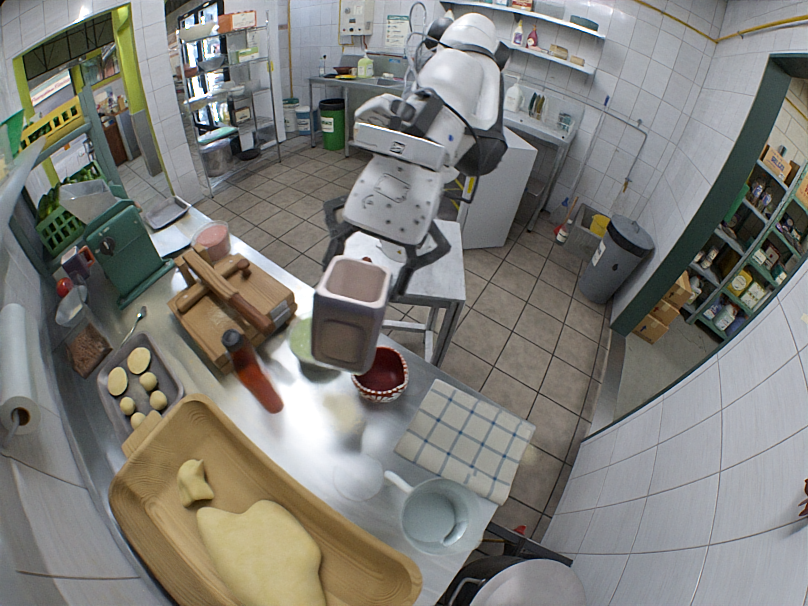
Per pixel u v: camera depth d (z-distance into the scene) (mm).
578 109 1978
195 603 232
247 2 1717
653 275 1492
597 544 713
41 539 96
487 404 594
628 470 844
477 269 2152
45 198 623
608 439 1136
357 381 534
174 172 2090
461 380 1596
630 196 2201
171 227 846
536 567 489
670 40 1079
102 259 519
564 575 468
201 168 2966
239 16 1570
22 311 258
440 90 305
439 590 366
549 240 2505
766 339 433
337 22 2457
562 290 2116
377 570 368
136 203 739
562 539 932
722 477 398
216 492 410
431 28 507
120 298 632
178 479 380
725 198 933
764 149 884
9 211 98
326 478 478
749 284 1502
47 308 497
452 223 1112
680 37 1001
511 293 2036
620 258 1707
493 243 2277
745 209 1436
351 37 2490
